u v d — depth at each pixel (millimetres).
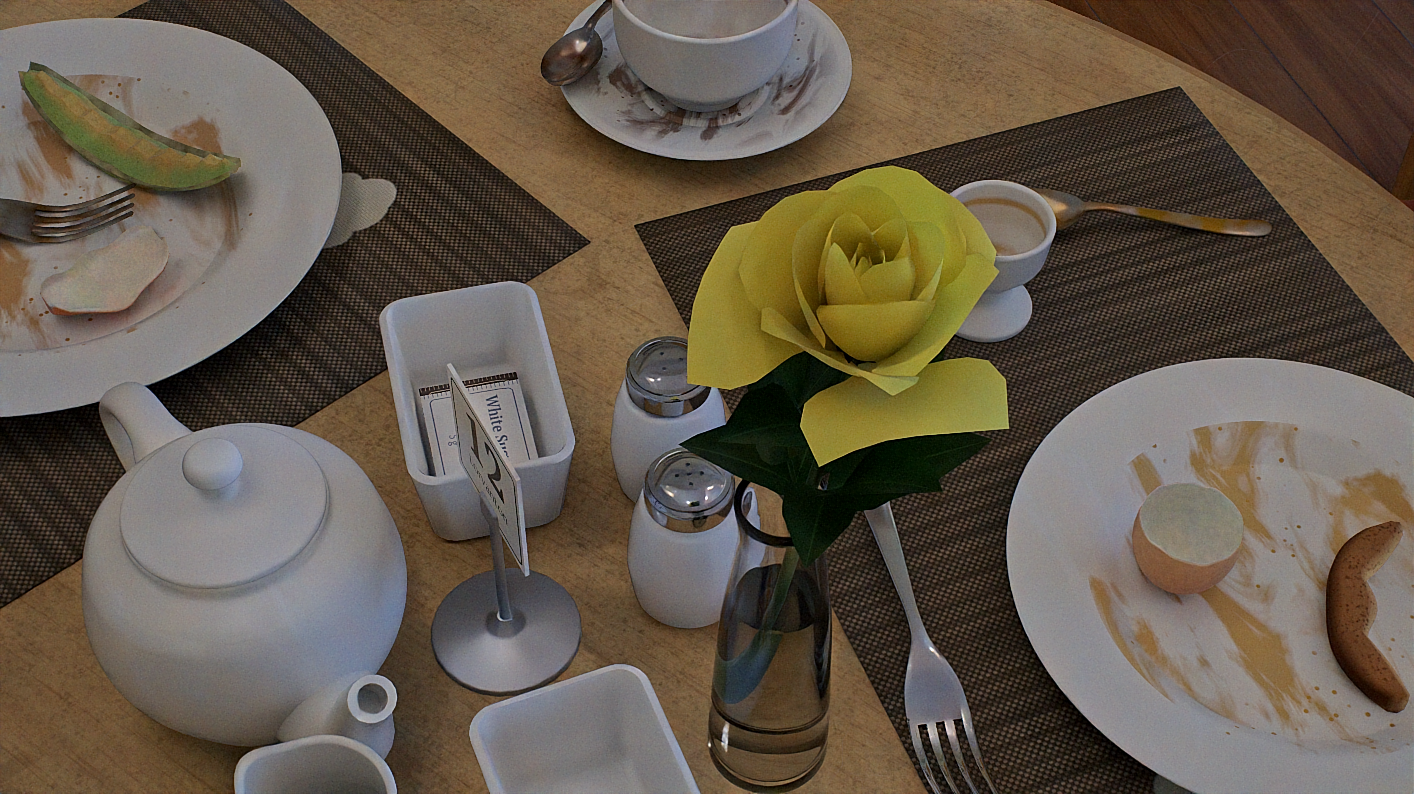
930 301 467
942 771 720
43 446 824
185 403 841
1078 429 809
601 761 719
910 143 962
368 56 1003
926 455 561
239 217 901
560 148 957
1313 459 814
